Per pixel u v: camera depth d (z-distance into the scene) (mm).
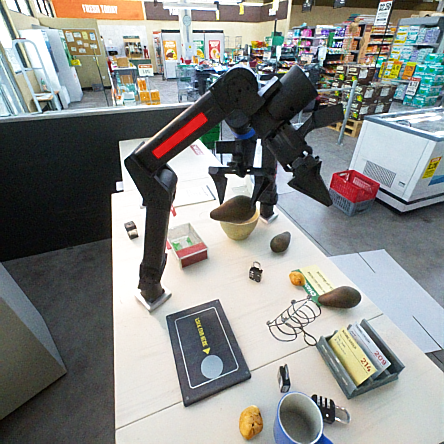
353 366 558
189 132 439
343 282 801
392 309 1769
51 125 1739
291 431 491
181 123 430
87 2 11681
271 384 564
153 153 465
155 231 575
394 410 524
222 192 617
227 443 482
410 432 494
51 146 1807
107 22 12329
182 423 507
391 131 2568
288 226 1044
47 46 6535
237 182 1370
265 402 536
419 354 617
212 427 502
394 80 7623
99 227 2292
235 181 1379
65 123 1762
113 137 1923
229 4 13717
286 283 799
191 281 807
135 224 965
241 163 572
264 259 887
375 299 1837
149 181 481
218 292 771
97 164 1988
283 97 397
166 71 11889
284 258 890
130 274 832
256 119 425
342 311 715
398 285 1941
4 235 2028
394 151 2584
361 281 1975
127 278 818
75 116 1758
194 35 11511
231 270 845
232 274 830
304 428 494
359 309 721
